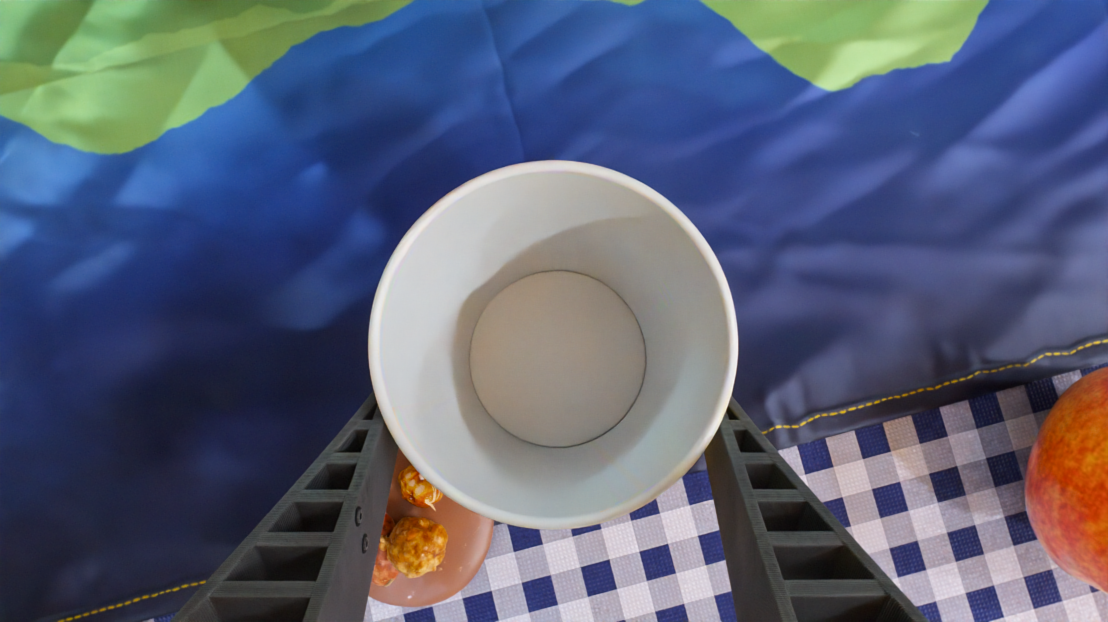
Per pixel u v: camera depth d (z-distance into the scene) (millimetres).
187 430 242
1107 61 254
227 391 244
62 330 246
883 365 243
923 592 236
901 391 242
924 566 237
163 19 257
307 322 246
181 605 236
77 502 240
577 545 239
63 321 246
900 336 244
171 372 244
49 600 237
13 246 249
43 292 247
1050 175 250
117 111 254
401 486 229
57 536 239
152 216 250
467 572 234
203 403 243
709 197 250
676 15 257
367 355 245
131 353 245
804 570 128
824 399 242
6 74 256
